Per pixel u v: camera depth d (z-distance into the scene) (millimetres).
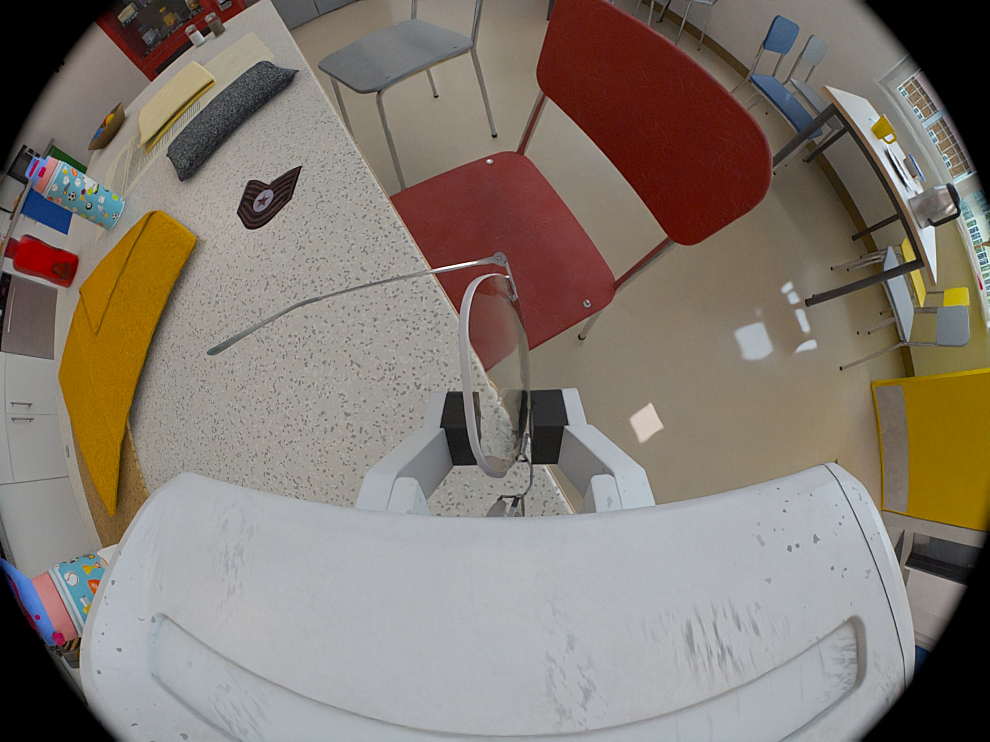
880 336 999
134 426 205
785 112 607
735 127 182
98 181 252
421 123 1054
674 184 294
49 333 602
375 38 593
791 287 1005
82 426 182
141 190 238
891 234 786
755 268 1008
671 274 995
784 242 1029
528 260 512
